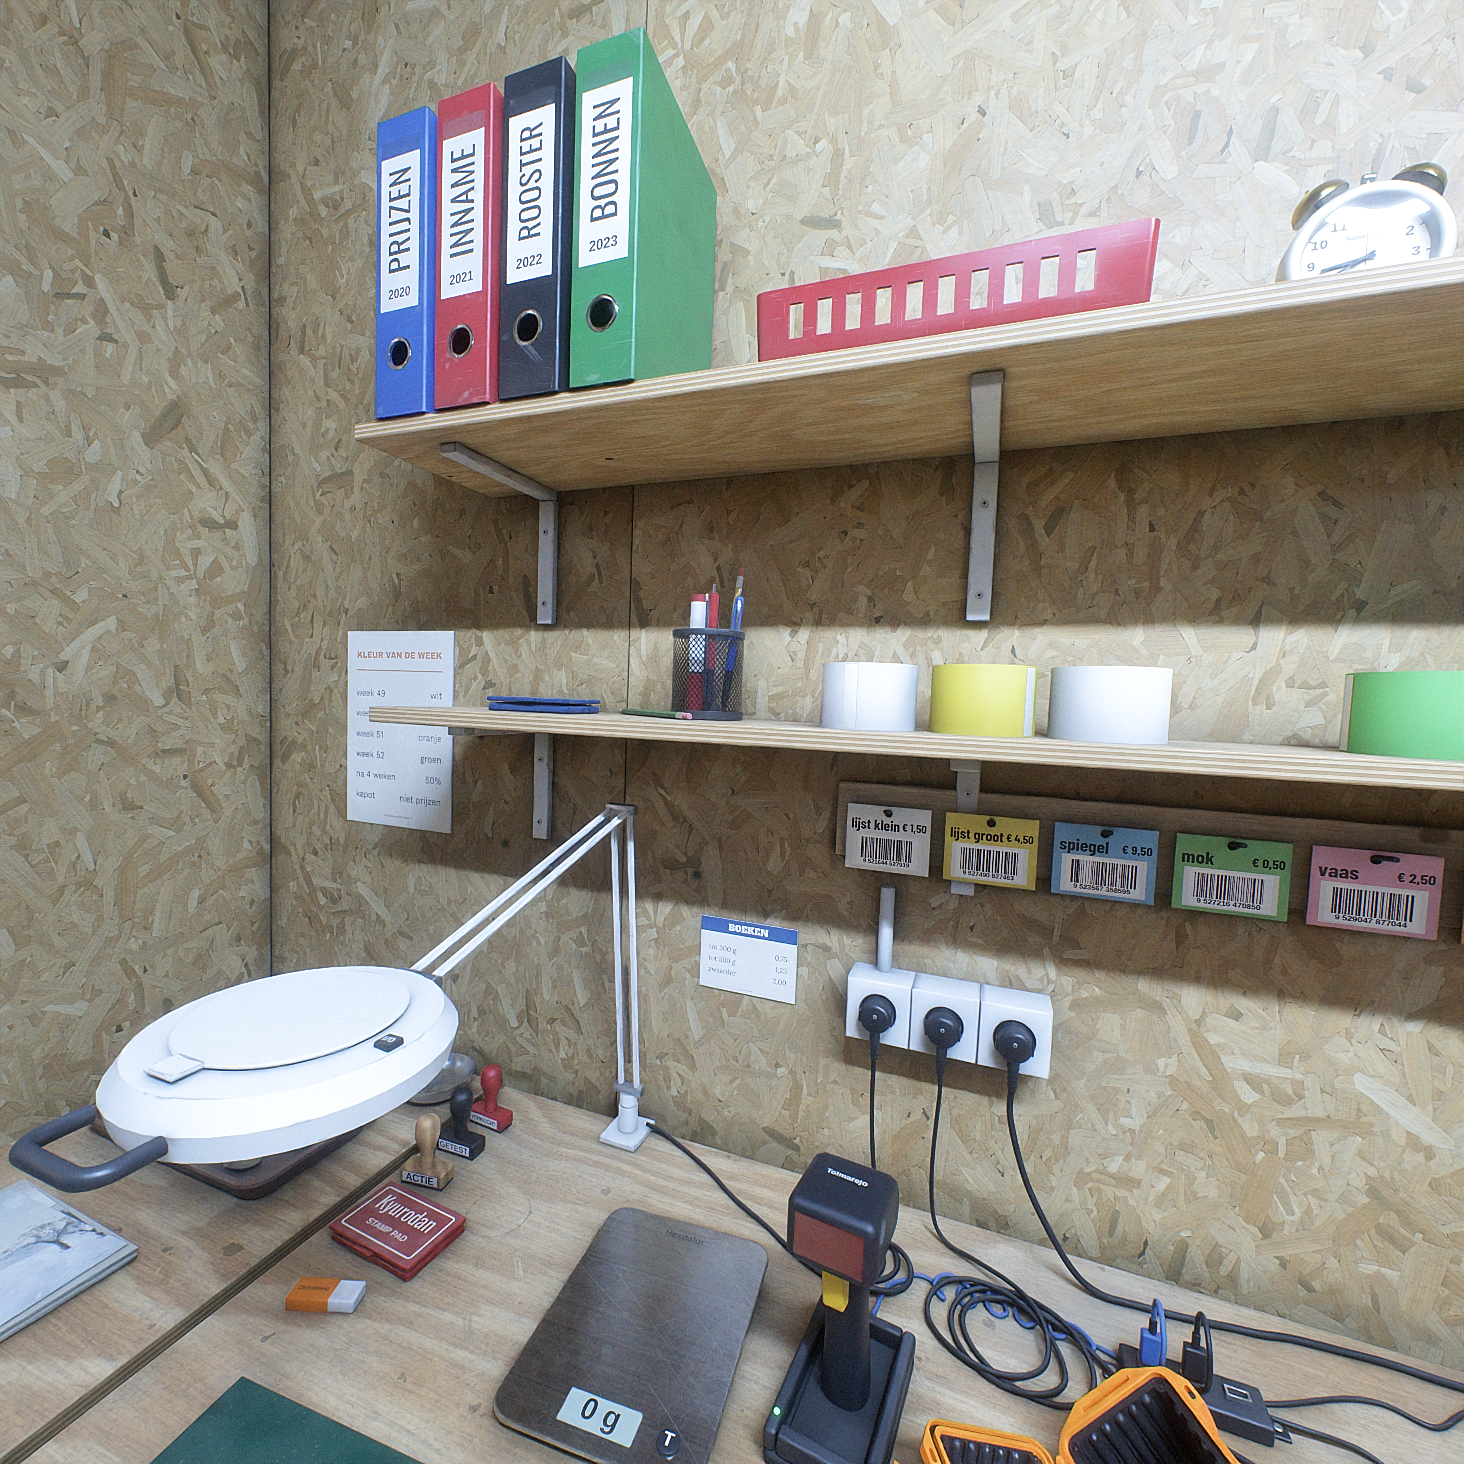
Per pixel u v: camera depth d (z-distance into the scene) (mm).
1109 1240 696
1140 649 665
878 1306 607
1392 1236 612
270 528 1123
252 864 1109
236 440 1050
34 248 822
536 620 923
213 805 1048
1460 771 431
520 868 950
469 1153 788
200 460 1004
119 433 911
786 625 795
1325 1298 632
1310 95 600
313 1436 487
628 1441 482
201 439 1004
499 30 906
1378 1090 611
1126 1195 689
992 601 712
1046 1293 639
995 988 721
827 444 698
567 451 746
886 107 731
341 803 1072
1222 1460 415
